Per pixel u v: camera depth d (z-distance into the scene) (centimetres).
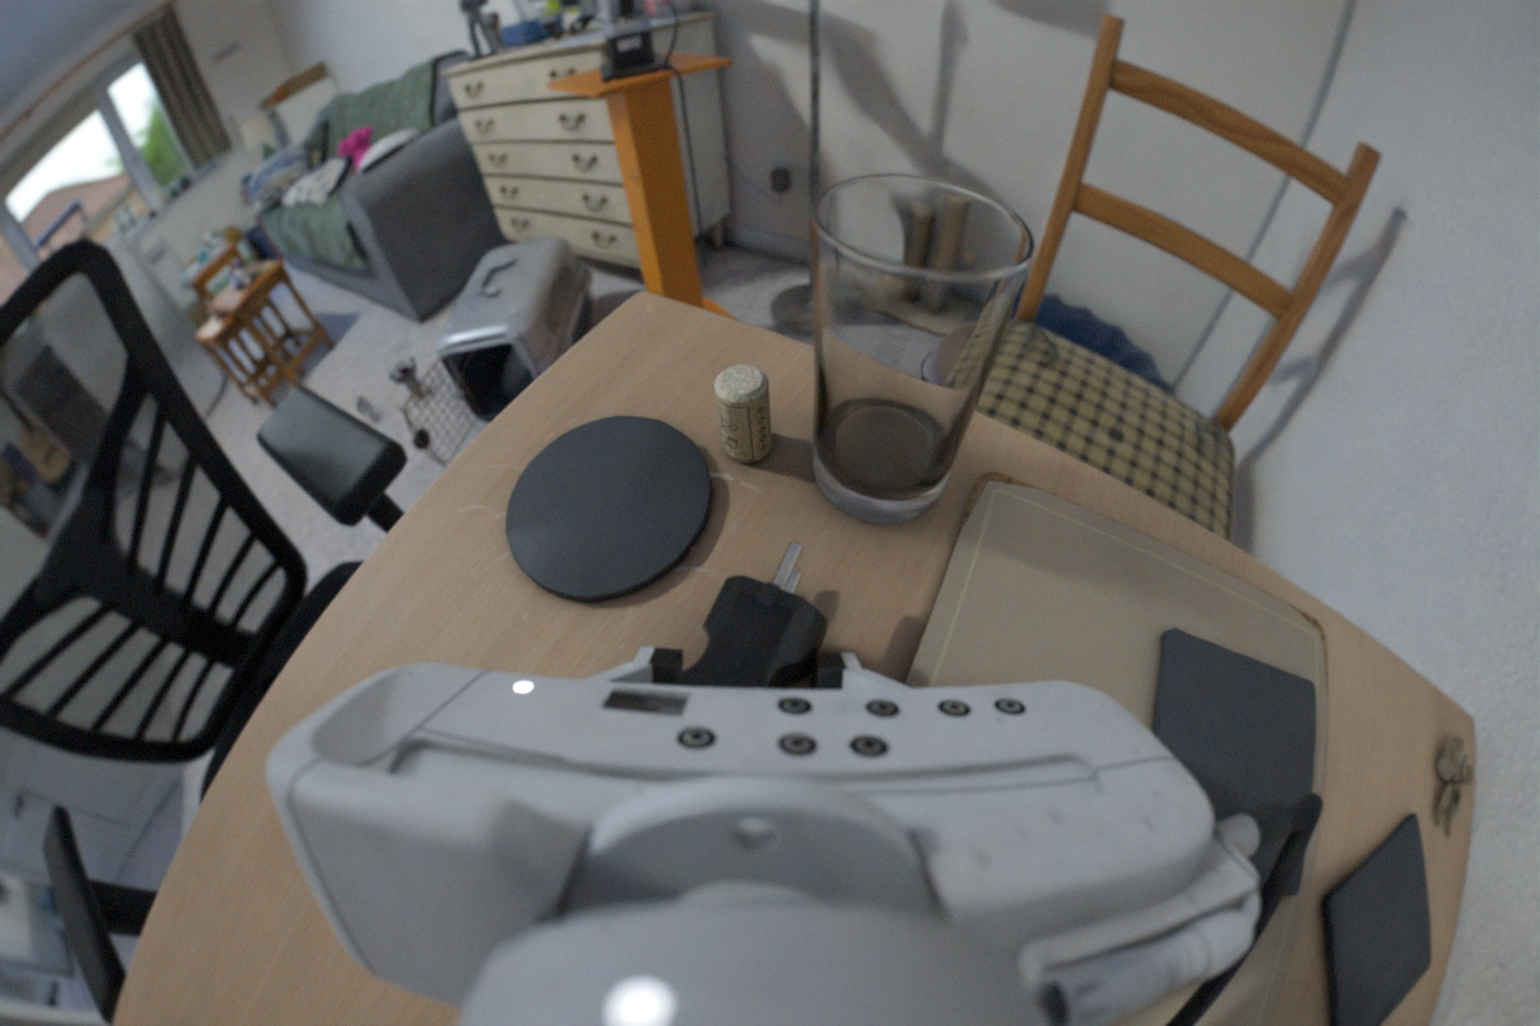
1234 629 18.3
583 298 136.1
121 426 27.9
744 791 6.7
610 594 20.9
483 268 122.7
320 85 181.2
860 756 9.9
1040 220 110.9
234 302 116.3
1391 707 14.8
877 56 98.2
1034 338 68.3
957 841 7.3
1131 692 17.5
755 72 116.5
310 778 5.9
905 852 6.8
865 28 93.2
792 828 6.6
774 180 137.1
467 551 22.9
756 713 11.6
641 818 6.6
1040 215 109.9
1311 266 39.3
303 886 14.2
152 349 28.1
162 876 60.4
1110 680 17.9
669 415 26.6
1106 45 39.4
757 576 21.6
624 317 31.4
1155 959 5.1
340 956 12.8
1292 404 56.0
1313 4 31.0
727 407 21.5
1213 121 38.2
